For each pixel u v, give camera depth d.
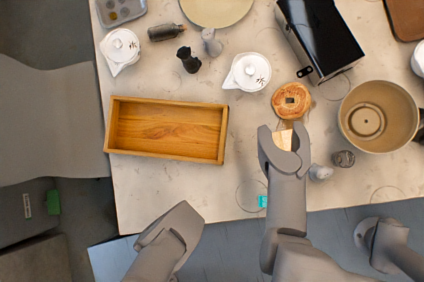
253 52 0.801
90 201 1.707
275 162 0.575
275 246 0.499
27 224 1.473
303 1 0.755
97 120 1.248
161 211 0.884
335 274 0.420
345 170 0.813
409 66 0.799
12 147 1.095
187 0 0.886
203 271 0.929
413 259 0.587
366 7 0.822
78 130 1.256
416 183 0.785
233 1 0.875
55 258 1.606
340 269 0.429
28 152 1.153
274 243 0.501
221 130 0.815
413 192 0.785
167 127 0.881
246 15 0.871
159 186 0.888
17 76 1.141
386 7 0.814
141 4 0.918
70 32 1.771
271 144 0.597
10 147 1.088
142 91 0.909
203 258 0.931
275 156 0.582
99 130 1.244
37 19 1.809
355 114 0.800
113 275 0.971
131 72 0.916
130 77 0.916
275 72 0.852
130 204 0.899
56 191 1.591
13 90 1.123
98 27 0.939
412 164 0.788
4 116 1.081
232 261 0.917
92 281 1.685
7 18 1.842
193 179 0.874
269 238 0.509
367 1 0.822
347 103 0.785
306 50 0.749
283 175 0.572
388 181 0.796
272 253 0.495
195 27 0.892
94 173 1.231
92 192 1.708
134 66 0.916
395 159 0.795
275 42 0.855
